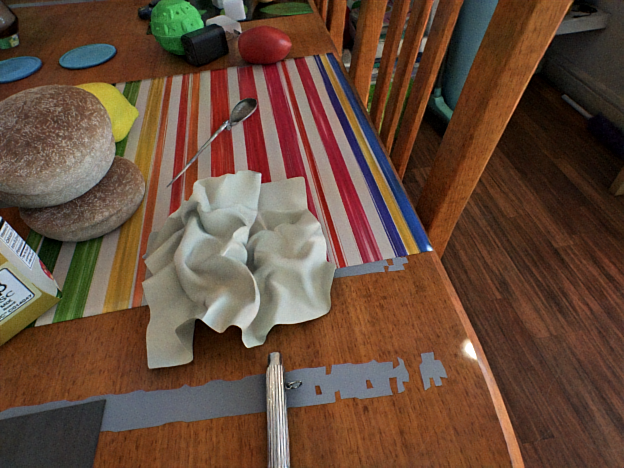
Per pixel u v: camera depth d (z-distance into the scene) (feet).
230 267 0.889
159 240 1.063
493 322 3.567
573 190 4.644
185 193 1.273
